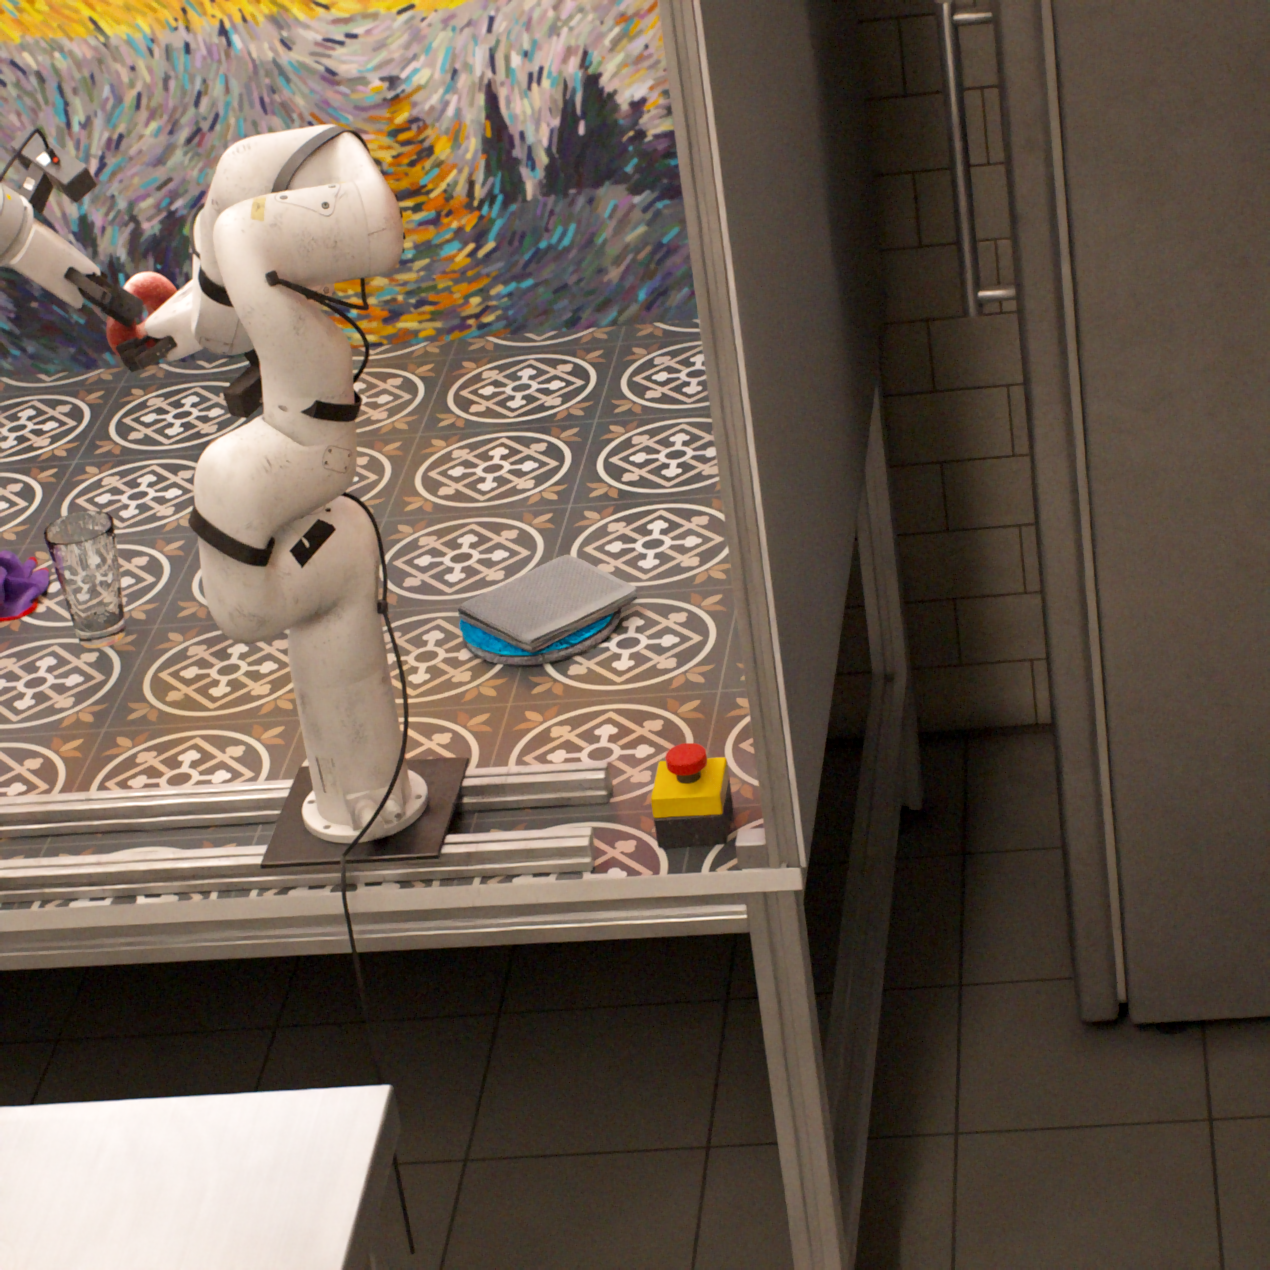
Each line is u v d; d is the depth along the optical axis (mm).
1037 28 3507
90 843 3405
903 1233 3827
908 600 4696
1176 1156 3877
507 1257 3893
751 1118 4057
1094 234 3600
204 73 4284
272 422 3074
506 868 3232
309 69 4263
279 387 3042
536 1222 3942
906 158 4405
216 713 3607
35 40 4293
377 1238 2623
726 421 2983
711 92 2841
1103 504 3741
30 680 3737
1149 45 3500
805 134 3514
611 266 4332
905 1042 4147
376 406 4256
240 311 3014
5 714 3675
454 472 4051
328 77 4265
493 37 4213
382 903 3255
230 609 3113
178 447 4233
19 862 3330
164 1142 2582
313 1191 2501
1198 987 4012
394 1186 4042
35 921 3317
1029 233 3607
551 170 4283
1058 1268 3736
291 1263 2430
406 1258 3918
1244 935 3973
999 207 4422
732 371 2953
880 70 4355
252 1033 4371
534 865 3227
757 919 3220
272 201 3026
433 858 3221
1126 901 3969
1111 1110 3970
